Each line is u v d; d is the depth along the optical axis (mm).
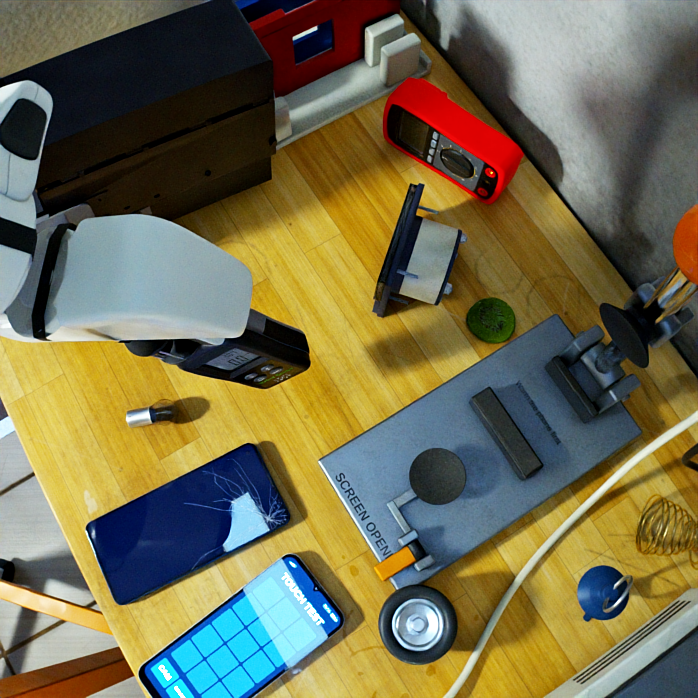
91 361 637
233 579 575
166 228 329
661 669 483
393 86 720
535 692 543
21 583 1385
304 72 701
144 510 585
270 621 554
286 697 544
